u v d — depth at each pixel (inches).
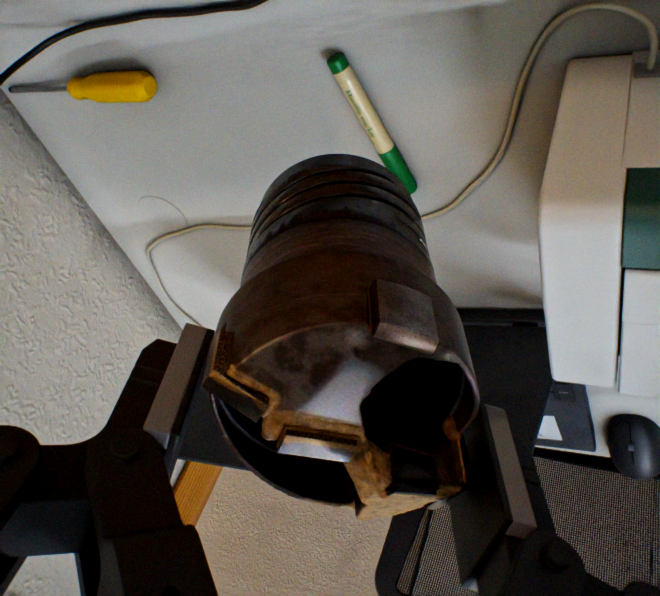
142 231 30.82
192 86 22.98
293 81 21.38
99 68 23.81
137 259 32.84
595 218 13.82
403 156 22.23
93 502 4.15
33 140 28.37
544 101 18.97
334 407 5.13
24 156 28.01
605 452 32.01
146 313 34.94
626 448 29.04
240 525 86.24
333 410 5.14
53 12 22.53
